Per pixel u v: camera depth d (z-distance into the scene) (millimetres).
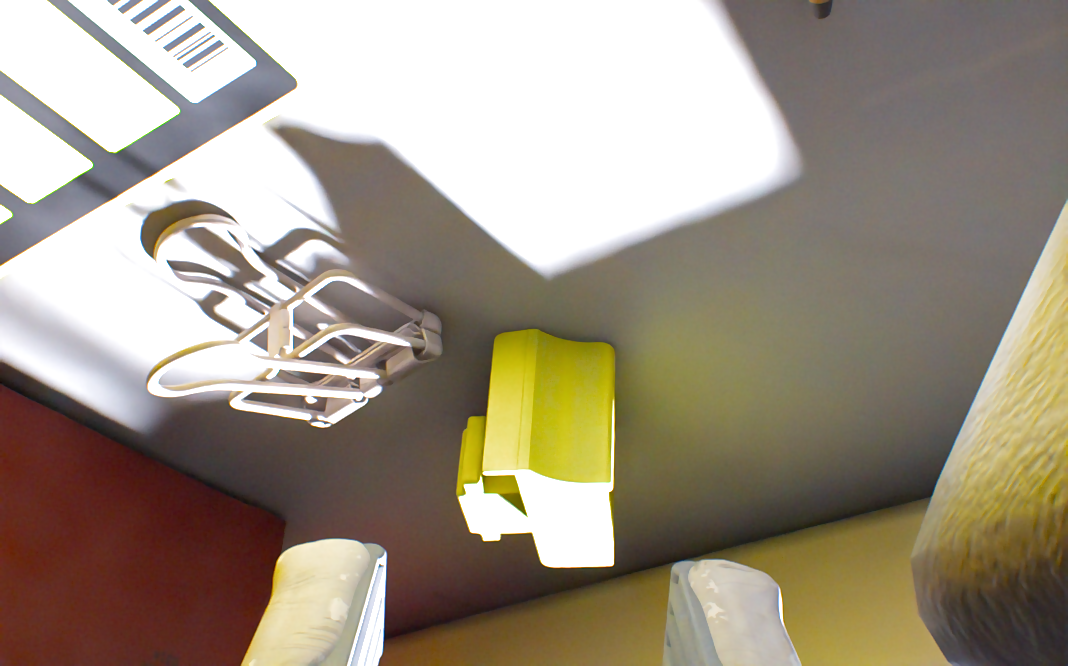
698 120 186
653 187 196
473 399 239
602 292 215
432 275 214
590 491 209
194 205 205
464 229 205
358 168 196
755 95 182
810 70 178
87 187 202
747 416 238
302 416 230
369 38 177
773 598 167
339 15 175
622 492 260
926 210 197
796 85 180
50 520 236
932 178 192
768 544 253
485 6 173
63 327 230
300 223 206
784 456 247
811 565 244
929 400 232
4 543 229
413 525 274
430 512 270
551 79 181
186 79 185
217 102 188
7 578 227
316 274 215
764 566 250
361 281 211
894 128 185
